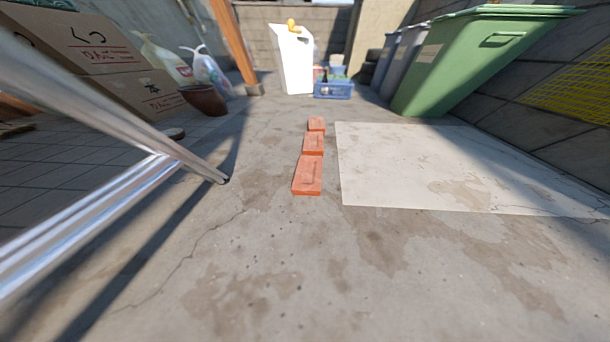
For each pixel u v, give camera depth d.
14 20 0.430
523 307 0.243
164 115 0.834
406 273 0.277
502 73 0.743
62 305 0.234
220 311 0.232
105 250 0.298
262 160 0.550
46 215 0.356
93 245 0.305
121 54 0.643
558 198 0.429
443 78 0.709
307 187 0.378
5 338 0.206
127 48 0.657
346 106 1.114
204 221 0.352
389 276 0.273
